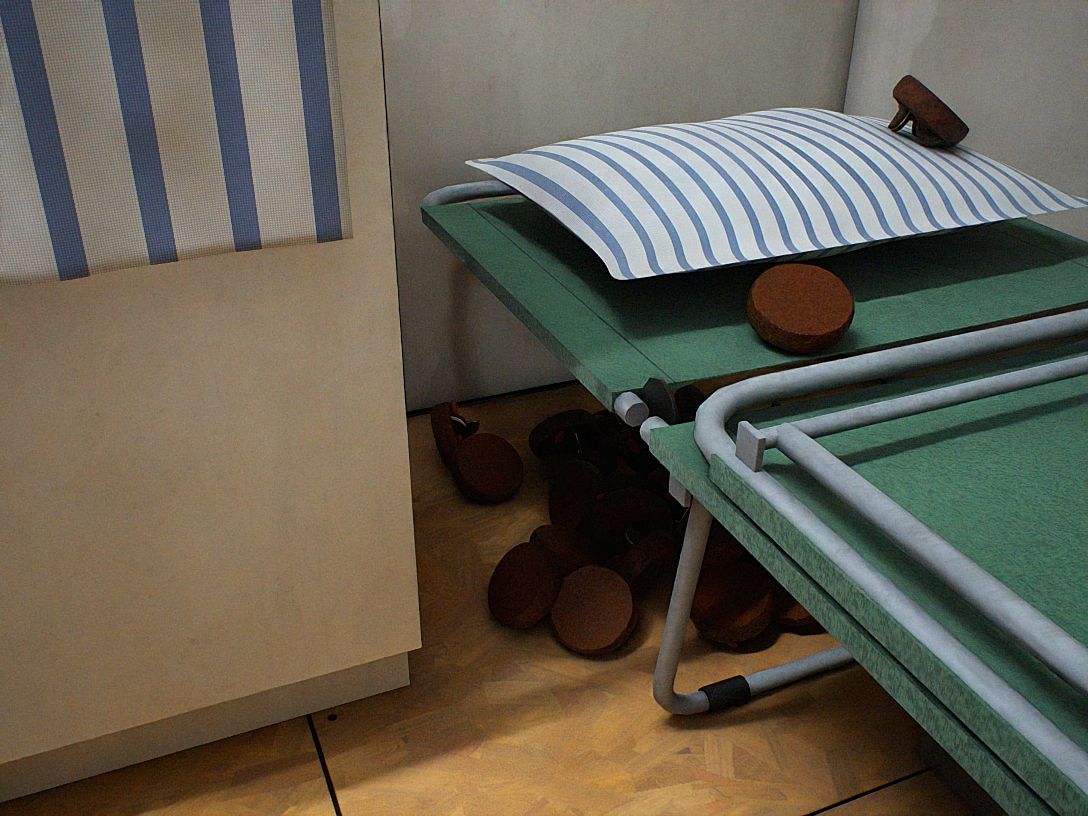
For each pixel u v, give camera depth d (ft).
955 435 2.438
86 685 2.606
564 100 4.477
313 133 2.016
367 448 2.621
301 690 3.164
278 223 2.074
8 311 2.132
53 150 1.837
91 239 1.930
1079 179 3.917
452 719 3.207
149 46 1.837
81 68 1.812
